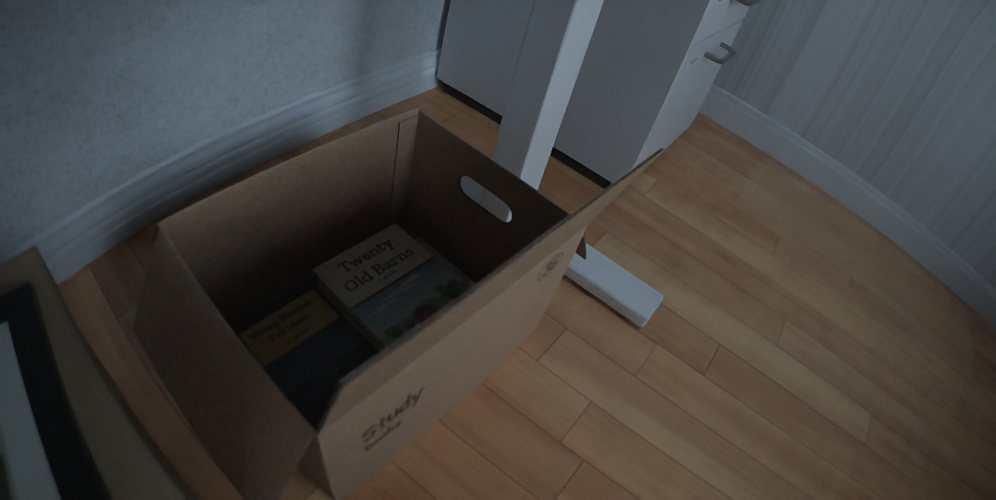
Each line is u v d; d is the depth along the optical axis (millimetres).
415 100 1127
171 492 267
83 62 475
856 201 1261
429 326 295
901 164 1142
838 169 1261
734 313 887
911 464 713
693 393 745
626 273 842
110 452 266
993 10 818
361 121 1029
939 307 1083
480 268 771
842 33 1087
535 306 652
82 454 244
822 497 647
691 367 780
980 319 1107
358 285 667
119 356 553
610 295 805
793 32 1169
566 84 716
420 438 607
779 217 1150
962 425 804
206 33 634
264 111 827
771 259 1026
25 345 279
